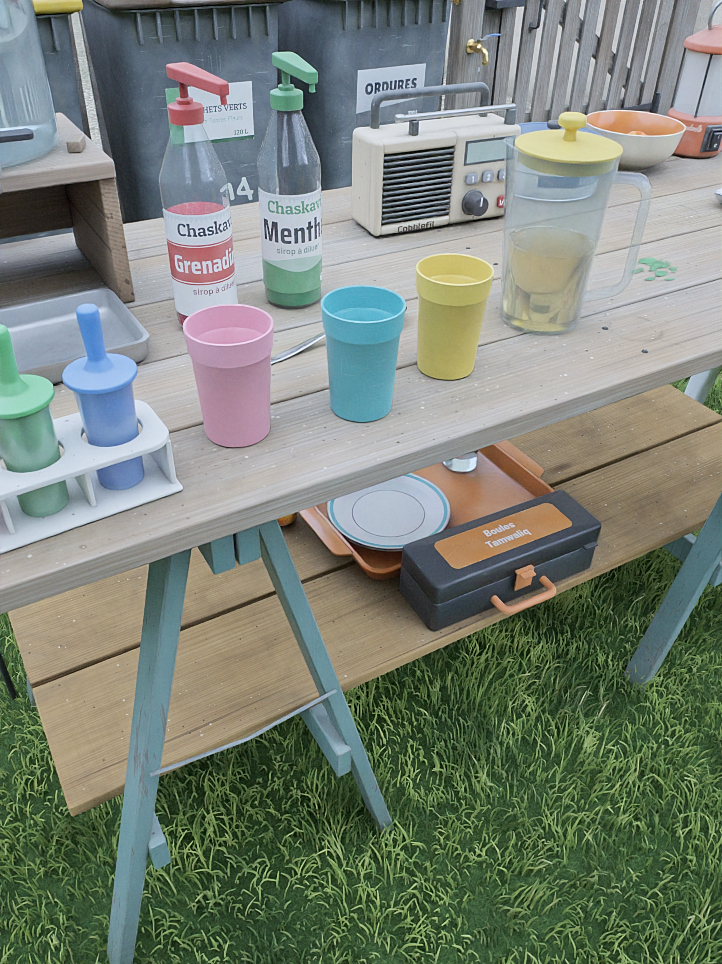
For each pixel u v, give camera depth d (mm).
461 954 1097
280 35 2436
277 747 1345
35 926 1114
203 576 1230
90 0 2051
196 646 1122
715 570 1319
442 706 1395
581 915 1121
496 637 1546
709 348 864
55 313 873
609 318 916
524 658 1469
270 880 1171
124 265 893
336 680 932
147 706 800
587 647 1506
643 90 3821
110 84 2211
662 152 1297
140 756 841
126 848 933
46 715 1027
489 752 1346
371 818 1246
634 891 1164
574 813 1263
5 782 1284
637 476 1455
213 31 2050
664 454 1511
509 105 1073
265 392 683
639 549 1301
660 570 1700
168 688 790
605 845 1223
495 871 1169
